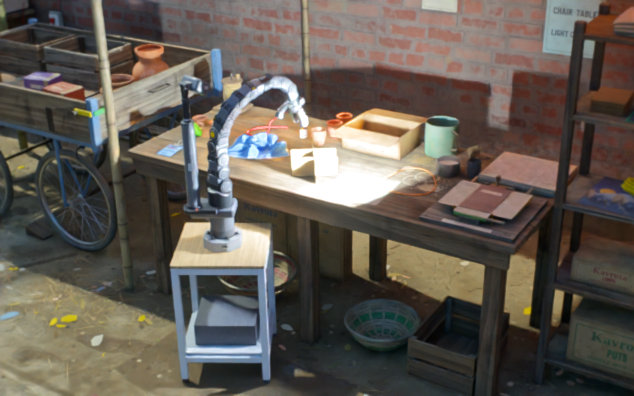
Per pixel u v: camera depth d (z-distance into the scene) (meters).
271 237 3.865
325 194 3.669
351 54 5.379
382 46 5.247
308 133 4.303
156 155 4.079
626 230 4.871
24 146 6.198
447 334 4.086
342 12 5.304
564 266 3.660
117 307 4.354
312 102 5.673
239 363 3.915
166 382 3.799
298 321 4.220
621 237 4.902
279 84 3.522
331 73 5.511
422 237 3.448
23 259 4.810
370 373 3.843
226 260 3.572
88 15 6.441
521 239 3.289
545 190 3.614
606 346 3.547
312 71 5.584
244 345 3.779
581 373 3.619
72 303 4.396
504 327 3.864
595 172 4.841
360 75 5.404
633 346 3.483
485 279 3.401
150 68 4.911
